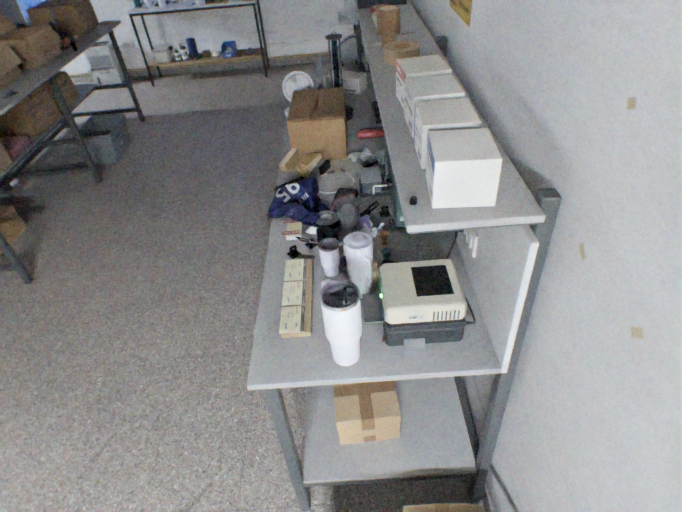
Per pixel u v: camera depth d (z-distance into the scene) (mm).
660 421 723
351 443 1819
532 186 1156
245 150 4372
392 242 1715
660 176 681
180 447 2132
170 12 5393
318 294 1535
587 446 969
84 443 2183
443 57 1724
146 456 2111
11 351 2659
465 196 968
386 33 1860
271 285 1586
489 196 965
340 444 1819
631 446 808
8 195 4052
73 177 4216
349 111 2566
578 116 905
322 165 2117
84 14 4050
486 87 1462
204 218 3551
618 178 787
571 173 950
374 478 1719
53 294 3009
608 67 792
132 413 2288
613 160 797
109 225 3574
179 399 2329
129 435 2197
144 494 1980
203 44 6017
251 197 3730
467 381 2035
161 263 3171
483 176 936
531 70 1110
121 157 4445
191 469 2048
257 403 2278
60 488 2027
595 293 891
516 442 1429
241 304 2811
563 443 1087
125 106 5475
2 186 3884
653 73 679
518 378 1367
